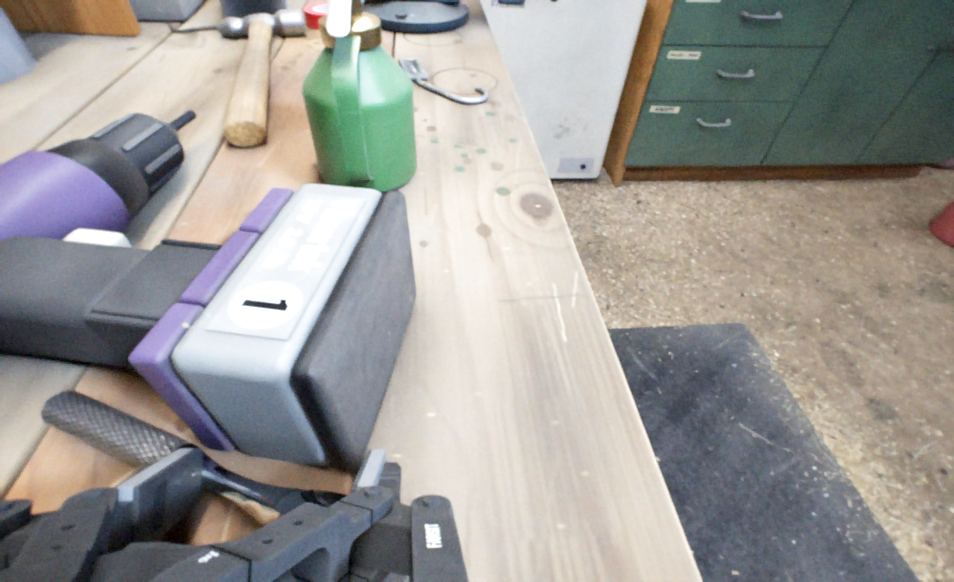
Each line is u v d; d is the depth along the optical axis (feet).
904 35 5.436
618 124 6.474
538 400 0.750
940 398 4.341
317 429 0.553
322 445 0.600
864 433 4.033
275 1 1.985
